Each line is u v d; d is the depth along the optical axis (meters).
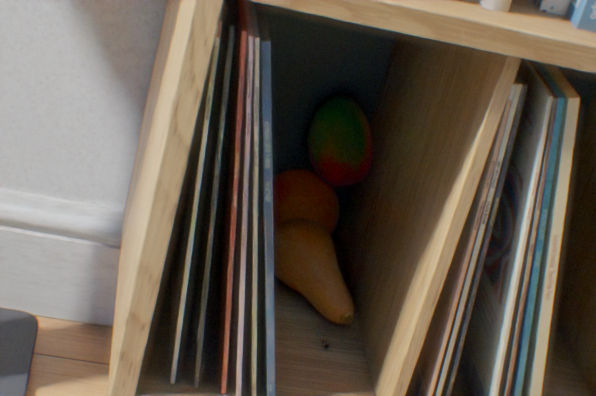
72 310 1.310
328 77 1.217
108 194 1.269
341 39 1.200
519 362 1.008
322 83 1.220
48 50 1.191
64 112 1.223
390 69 1.198
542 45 0.855
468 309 0.975
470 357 1.091
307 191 1.194
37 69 1.199
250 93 0.868
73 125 1.230
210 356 1.036
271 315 0.963
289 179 1.203
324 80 1.218
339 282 1.124
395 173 1.109
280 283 1.175
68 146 1.240
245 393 1.001
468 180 0.912
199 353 0.974
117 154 1.249
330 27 1.193
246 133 0.882
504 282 0.989
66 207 1.264
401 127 1.117
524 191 0.942
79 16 1.178
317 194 1.197
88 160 1.249
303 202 1.190
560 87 0.913
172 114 0.854
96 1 1.172
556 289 1.253
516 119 0.900
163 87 0.976
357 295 1.167
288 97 1.224
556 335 1.218
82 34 1.187
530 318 0.987
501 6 0.877
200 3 0.818
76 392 1.209
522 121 0.953
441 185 0.965
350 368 1.073
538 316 0.989
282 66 1.208
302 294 1.141
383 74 1.221
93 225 1.267
